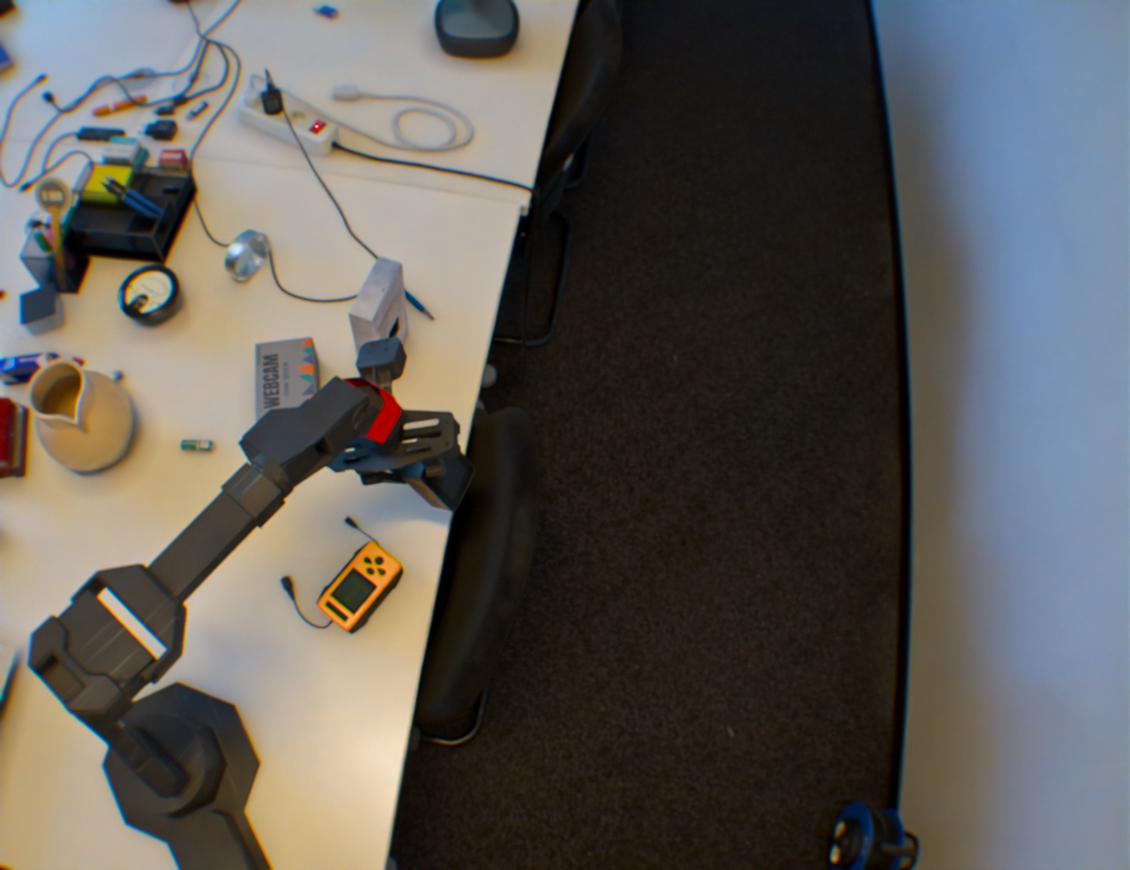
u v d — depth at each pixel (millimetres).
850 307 2308
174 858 814
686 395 2103
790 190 2477
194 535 635
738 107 2615
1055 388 1443
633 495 1967
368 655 1004
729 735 1752
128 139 1251
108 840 852
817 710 1799
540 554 1874
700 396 2108
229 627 992
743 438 2073
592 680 1768
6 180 1260
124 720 911
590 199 2341
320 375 1159
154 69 1418
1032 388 1528
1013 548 1490
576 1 1621
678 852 1629
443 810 1607
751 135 2562
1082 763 1116
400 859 1551
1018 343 1611
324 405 705
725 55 2735
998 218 1773
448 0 1485
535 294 2172
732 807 1683
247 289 1204
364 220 1286
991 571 1554
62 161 1291
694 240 2328
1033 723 1280
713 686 1795
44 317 1090
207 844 828
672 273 2264
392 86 1438
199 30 1460
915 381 2118
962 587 1657
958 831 1409
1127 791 991
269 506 661
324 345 1180
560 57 1530
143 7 1502
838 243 2410
